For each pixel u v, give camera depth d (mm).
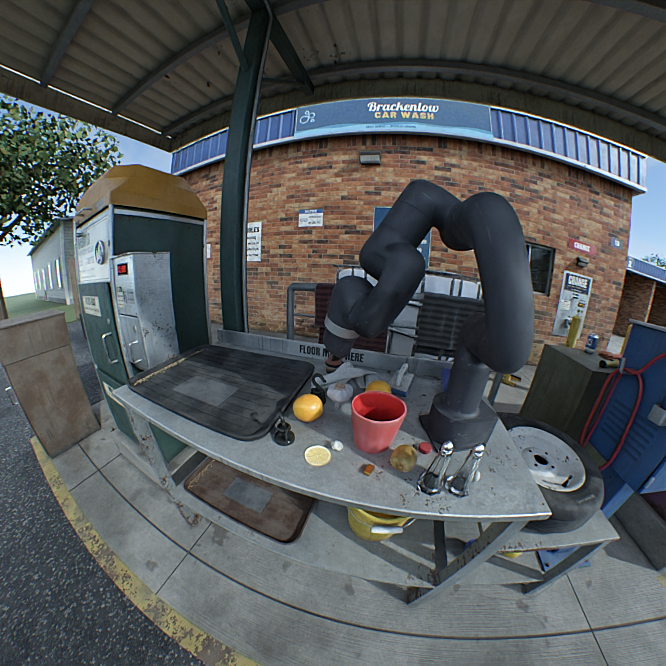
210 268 3911
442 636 319
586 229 1889
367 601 485
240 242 859
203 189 3497
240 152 710
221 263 870
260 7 423
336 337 409
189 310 977
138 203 590
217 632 324
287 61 813
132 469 908
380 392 444
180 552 576
